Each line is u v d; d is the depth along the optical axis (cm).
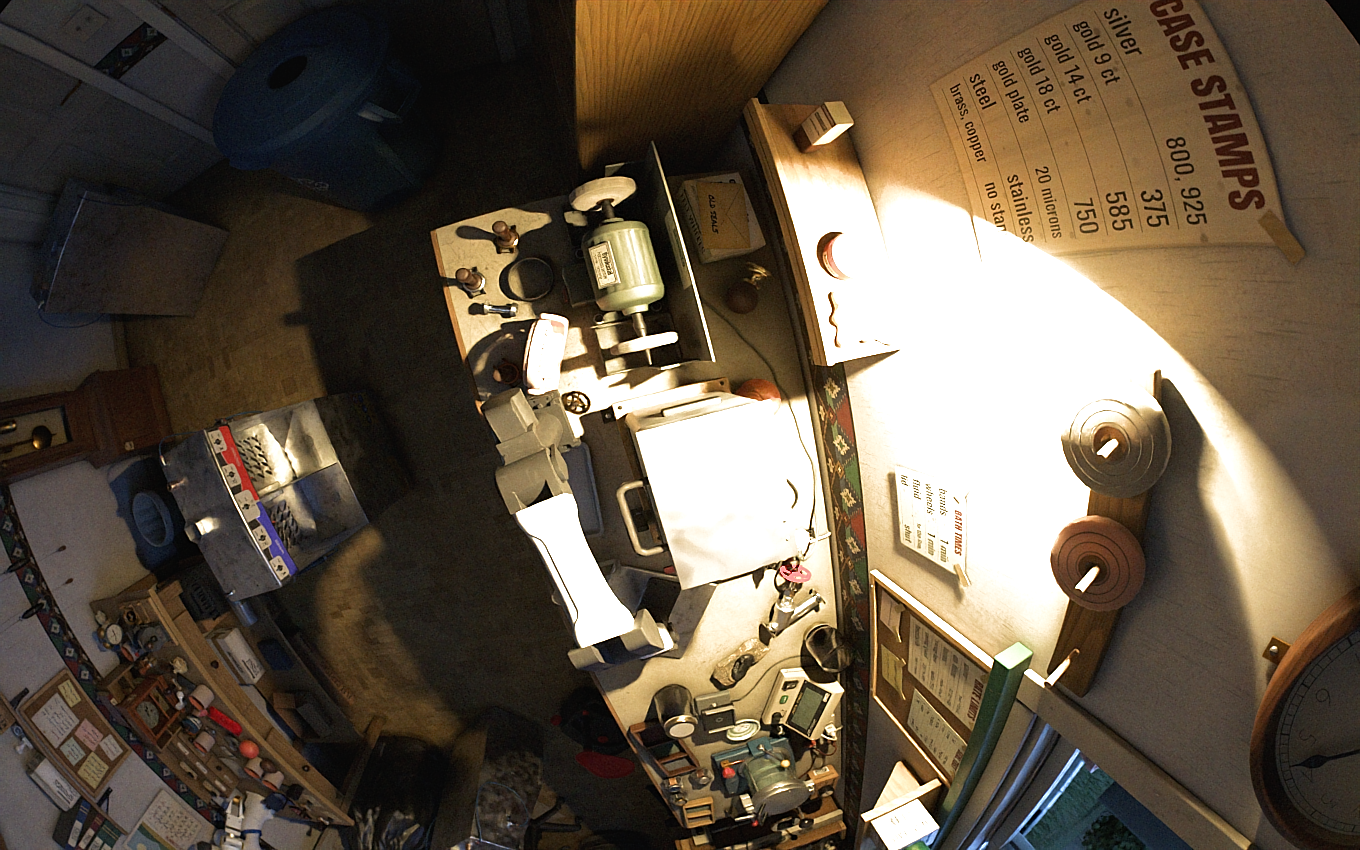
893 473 62.9
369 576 163.7
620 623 45.7
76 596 64.0
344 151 81.6
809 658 100.7
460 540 167.4
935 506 53.7
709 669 95.9
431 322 147.1
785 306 79.5
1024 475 37.2
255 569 76.3
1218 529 15.9
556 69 67.2
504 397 52.4
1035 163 23.0
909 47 27.1
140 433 108.5
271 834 97.4
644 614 52.0
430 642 175.4
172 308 106.7
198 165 97.0
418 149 112.2
